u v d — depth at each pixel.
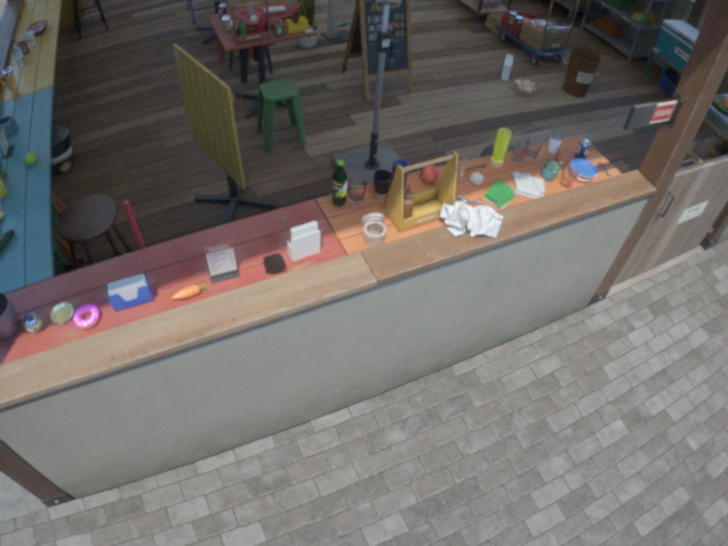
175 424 2.153
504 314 2.765
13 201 2.196
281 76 4.706
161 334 1.762
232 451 2.529
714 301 3.366
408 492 2.465
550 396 2.841
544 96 4.836
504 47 5.446
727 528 2.336
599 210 2.353
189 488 2.384
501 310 2.710
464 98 4.663
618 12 5.454
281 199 3.661
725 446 2.656
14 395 1.550
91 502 2.267
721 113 3.423
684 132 2.207
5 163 2.370
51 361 1.650
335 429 2.650
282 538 2.279
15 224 2.104
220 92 2.631
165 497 2.341
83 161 3.829
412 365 2.723
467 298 2.443
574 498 2.468
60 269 3.147
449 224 2.145
